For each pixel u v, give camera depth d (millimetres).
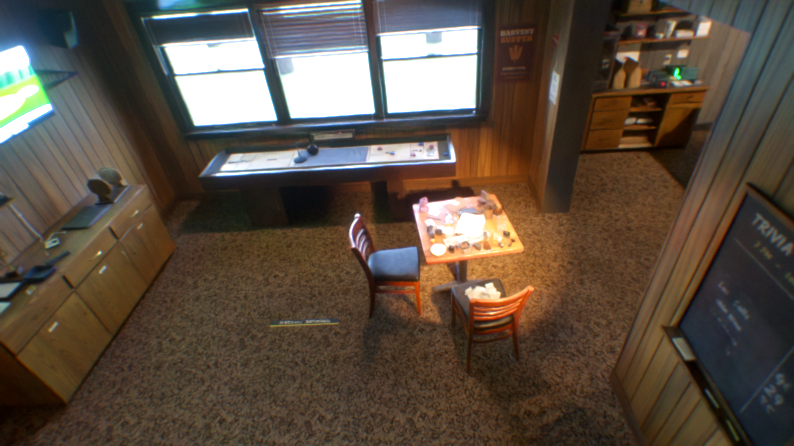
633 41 4986
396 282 3397
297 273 4162
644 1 4740
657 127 5351
